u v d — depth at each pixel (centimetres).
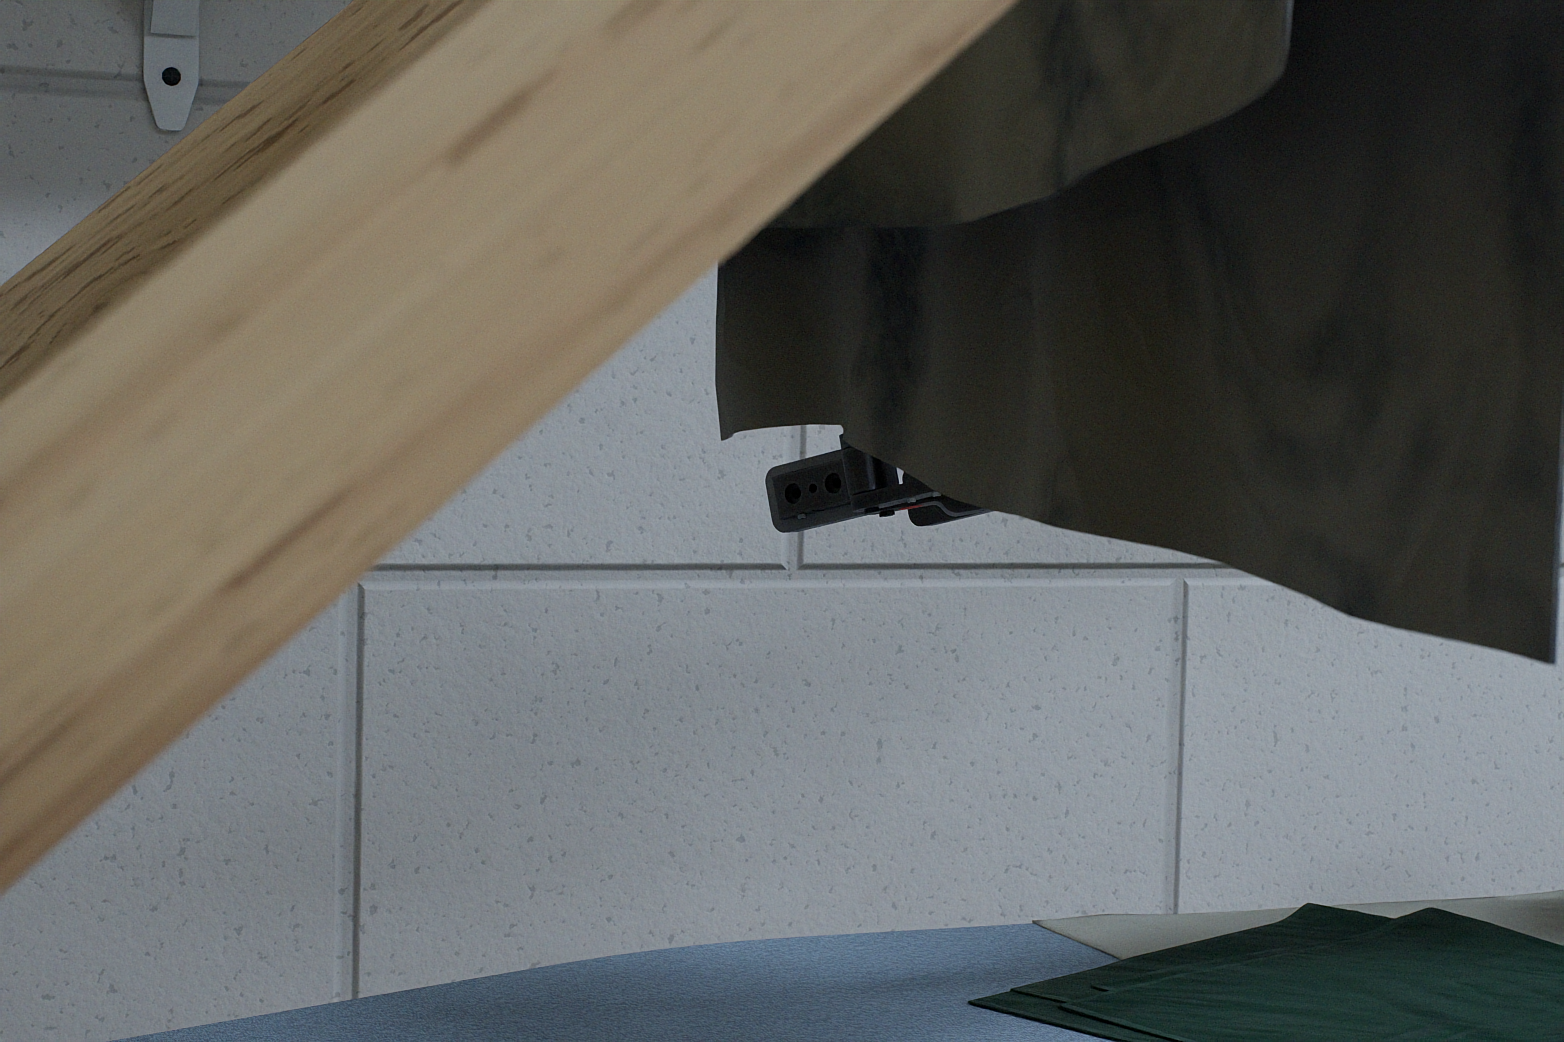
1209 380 39.7
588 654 111.3
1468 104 32.0
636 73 17.4
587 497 110.9
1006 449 45.0
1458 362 32.2
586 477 110.8
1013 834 119.3
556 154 17.2
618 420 111.2
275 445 16.7
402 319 16.9
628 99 17.4
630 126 17.4
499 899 110.5
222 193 60.6
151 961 105.3
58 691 16.3
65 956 104.0
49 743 16.3
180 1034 83.2
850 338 52.3
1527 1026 86.5
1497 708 128.8
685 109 17.5
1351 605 34.2
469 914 110.0
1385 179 33.9
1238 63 31.3
